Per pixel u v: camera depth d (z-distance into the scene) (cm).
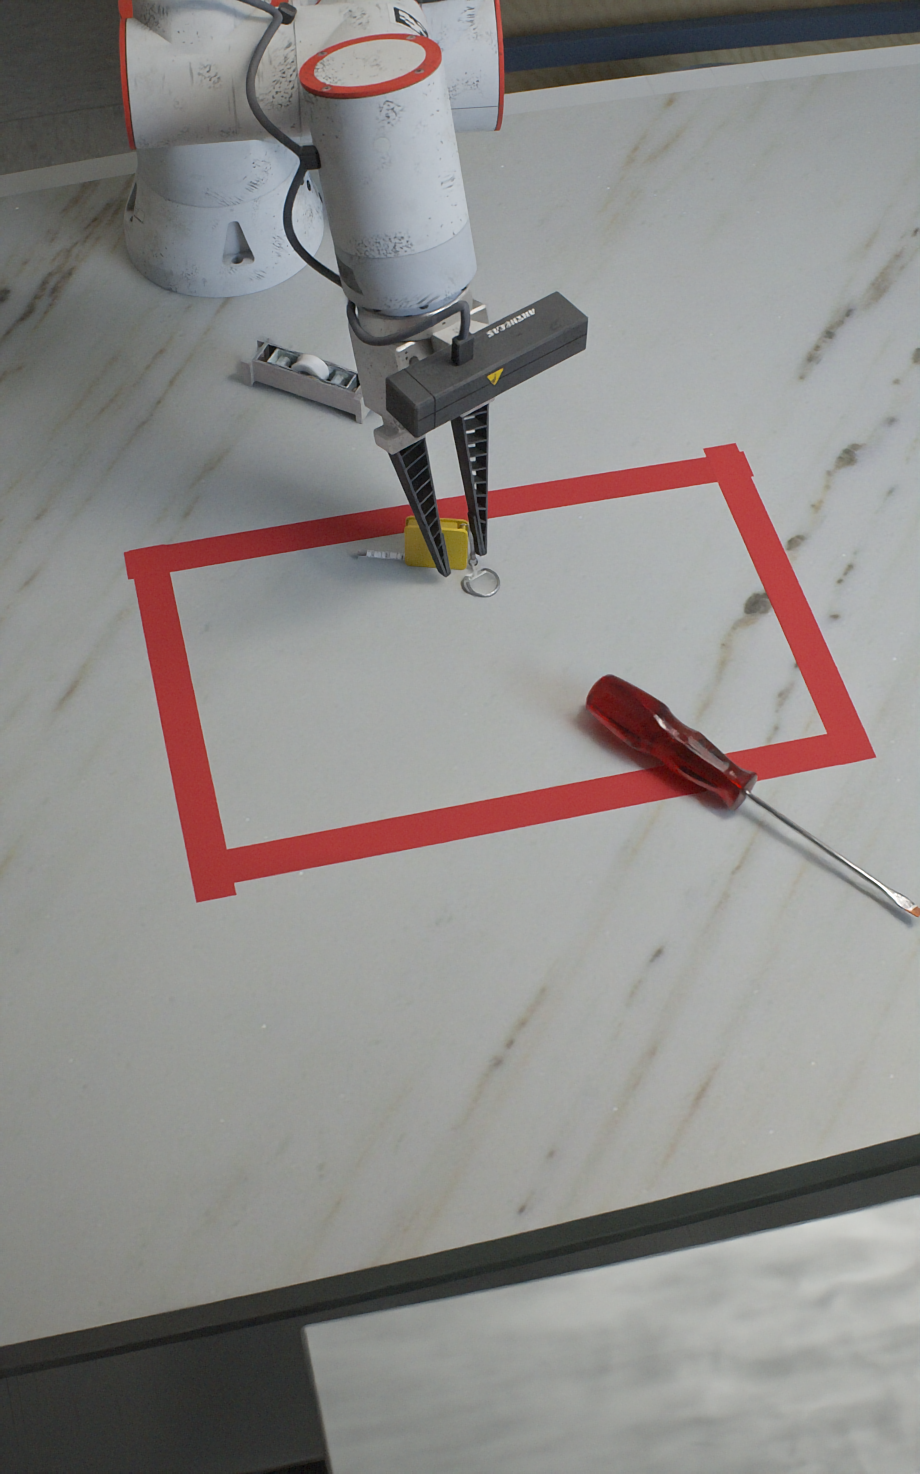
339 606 132.5
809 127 162.1
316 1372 92.2
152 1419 152.3
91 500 137.4
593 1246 115.6
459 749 126.2
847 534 136.9
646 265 151.8
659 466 140.0
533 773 125.3
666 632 131.7
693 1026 115.5
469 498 131.3
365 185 111.8
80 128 276.6
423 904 119.8
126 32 117.1
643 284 150.6
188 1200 108.9
